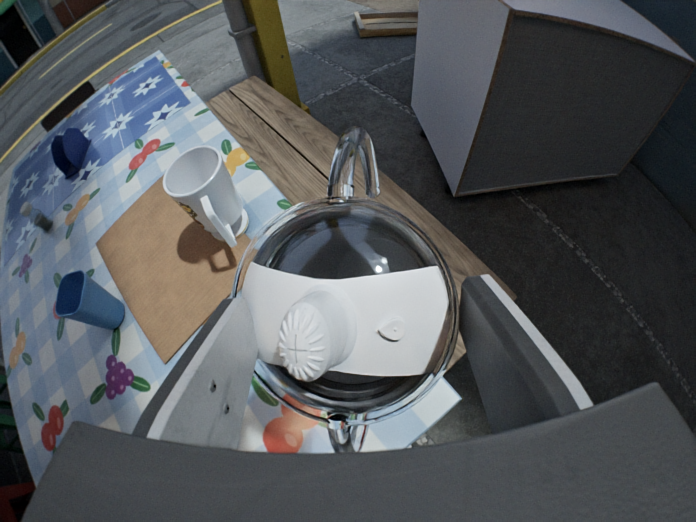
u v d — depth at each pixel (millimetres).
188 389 57
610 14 589
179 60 2182
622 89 720
